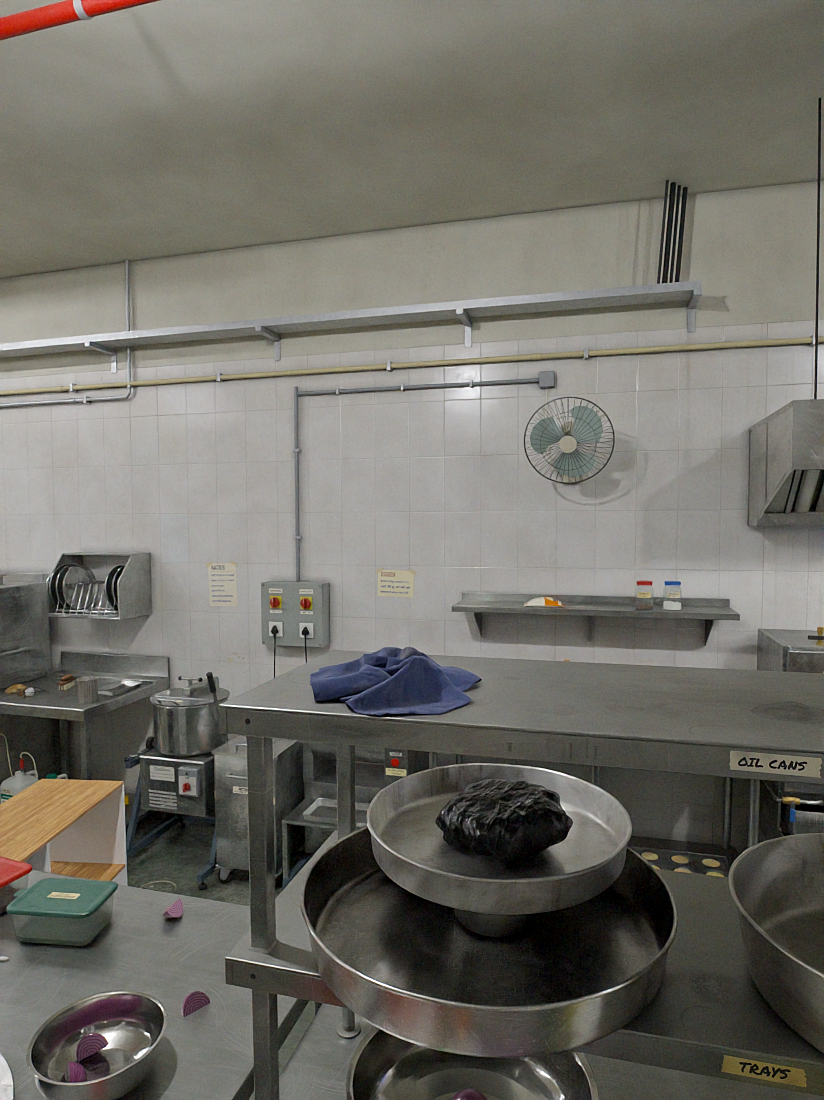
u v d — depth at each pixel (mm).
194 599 4197
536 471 3615
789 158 3001
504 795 1134
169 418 4179
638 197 3380
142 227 3706
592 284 3492
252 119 2709
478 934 1006
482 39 2257
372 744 879
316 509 3955
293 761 3553
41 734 4325
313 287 3890
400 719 867
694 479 3412
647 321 3432
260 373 3960
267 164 3058
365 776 3631
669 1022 824
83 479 4367
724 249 3321
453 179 3203
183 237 3843
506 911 926
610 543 3535
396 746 871
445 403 3725
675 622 3471
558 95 2561
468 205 3470
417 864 959
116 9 1800
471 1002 861
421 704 927
